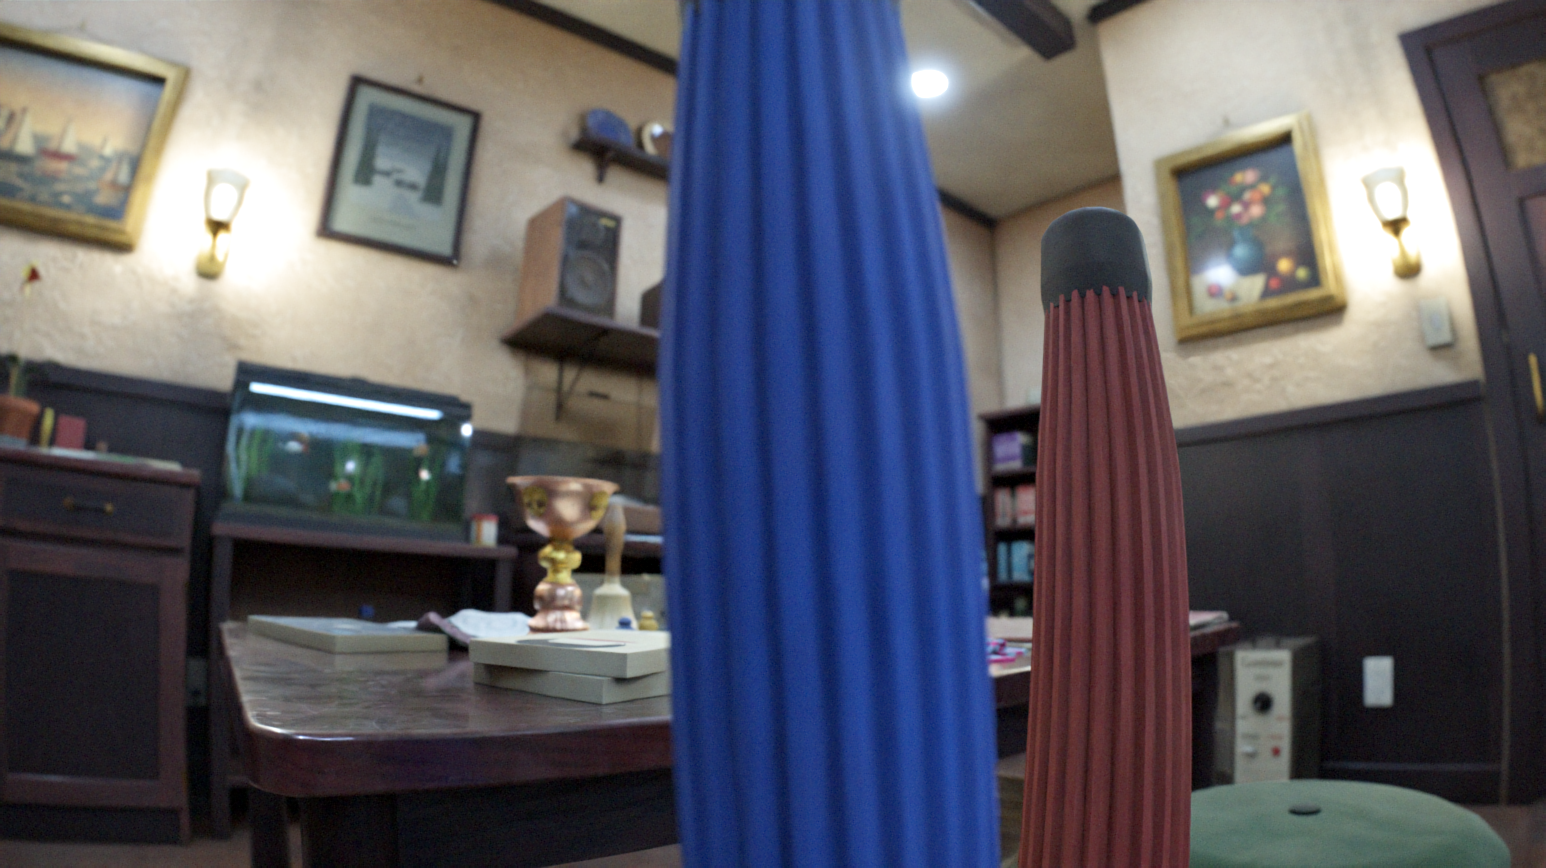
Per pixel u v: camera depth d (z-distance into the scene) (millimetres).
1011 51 2884
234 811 1516
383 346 2121
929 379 139
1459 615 1557
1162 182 2321
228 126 1846
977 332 4127
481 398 2311
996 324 4265
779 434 132
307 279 1984
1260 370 2061
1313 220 1938
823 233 136
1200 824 500
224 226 1700
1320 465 1890
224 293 1817
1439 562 1617
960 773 137
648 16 2697
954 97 3218
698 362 140
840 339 133
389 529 1742
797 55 142
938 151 3667
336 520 1665
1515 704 1405
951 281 154
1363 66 1868
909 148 150
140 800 1189
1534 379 1455
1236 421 2081
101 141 1580
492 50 2462
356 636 560
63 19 1497
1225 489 2093
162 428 1664
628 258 2743
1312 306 1933
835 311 134
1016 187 3992
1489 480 1545
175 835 1240
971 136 3523
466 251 2333
